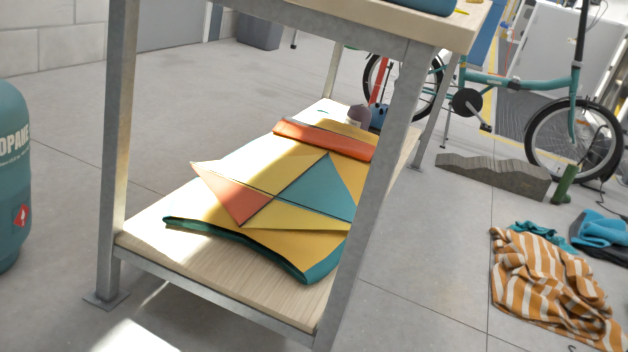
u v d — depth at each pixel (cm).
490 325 147.0
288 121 183.3
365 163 171.3
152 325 116.2
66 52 253.6
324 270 113.3
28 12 224.4
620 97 486.6
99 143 190.8
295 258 112.9
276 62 374.0
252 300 103.4
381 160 81.2
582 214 232.8
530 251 178.3
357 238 87.9
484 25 549.9
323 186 145.0
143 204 160.5
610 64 480.3
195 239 117.6
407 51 73.7
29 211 119.5
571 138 263.7
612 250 204.3
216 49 365.8
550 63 502.1
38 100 212.5
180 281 108.1
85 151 182.6
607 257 205.1
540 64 506.3
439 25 67.1
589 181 295.3
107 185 105.0
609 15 577.3
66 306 115.1
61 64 253.3
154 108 235.5
